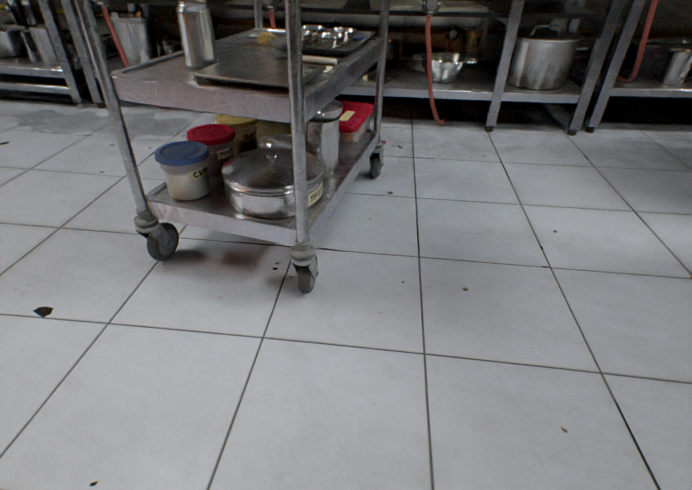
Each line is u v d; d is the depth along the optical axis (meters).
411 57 2.385
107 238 1.193
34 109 2.056
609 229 1.279
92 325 0.924
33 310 0.958
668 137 1.899
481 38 2.208
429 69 1.771
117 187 1.441
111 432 0.725
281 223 0.926
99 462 0.685
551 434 0.737
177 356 0.857
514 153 1.745
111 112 0.873
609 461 0.702
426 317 0.960
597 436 0.737
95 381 0.807
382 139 1.851
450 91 1.870
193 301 0.989
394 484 0.662
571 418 0.763
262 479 0.664
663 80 1.881
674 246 1.211
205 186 1.023
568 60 1.835
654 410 0.782
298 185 0.830
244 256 1.136
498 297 1.021
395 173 1.576
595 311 0.988
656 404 0.792
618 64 1.780
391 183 1.508
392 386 0.807
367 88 1.901
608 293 1.041
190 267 1.093
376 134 1.385
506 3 2.151
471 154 1.732
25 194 1.386
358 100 2.315
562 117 2.117
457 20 2.377
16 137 1.769
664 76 1.875
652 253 1.182
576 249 1.191
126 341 0.888
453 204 1.390
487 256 1.156
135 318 0.942
